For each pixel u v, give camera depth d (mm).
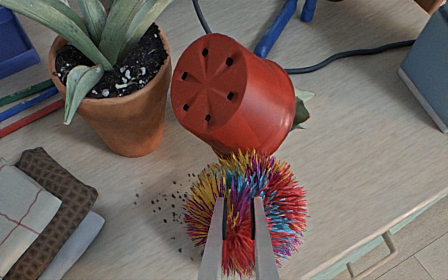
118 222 327
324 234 321
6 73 378
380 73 378
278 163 240
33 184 291
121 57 266
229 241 231
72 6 415
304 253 316
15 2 208
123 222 327
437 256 1081
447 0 299
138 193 337
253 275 310
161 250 318
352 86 373
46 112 362
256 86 215
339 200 331
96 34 248
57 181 303
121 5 214
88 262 316
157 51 271
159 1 234
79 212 303
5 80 382
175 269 313
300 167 343
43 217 284
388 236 431
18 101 373
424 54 337
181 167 345
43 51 394
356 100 367
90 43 243
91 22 239
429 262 1075
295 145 351
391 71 378
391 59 383
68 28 229
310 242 319
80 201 302
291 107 261
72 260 306
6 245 275
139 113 271
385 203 330
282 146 351
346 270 1071
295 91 282
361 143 351
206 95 220
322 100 368
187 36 398
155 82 258
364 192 334
